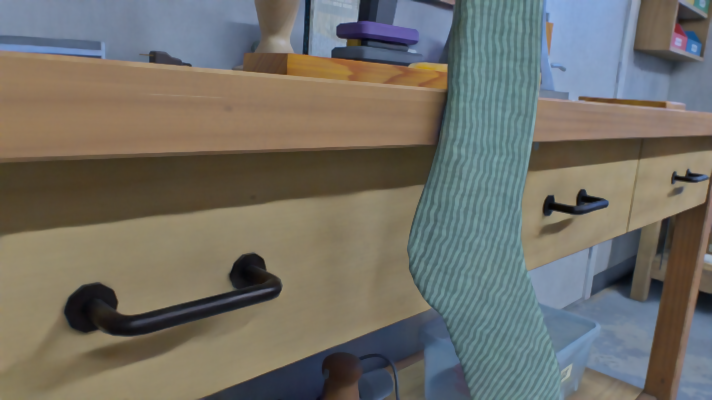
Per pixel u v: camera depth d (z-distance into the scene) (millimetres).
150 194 296
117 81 225
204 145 259
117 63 224
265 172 349
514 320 405
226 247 338
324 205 391
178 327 324
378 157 423
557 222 689
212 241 330
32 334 266
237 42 1036
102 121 223
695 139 1101
